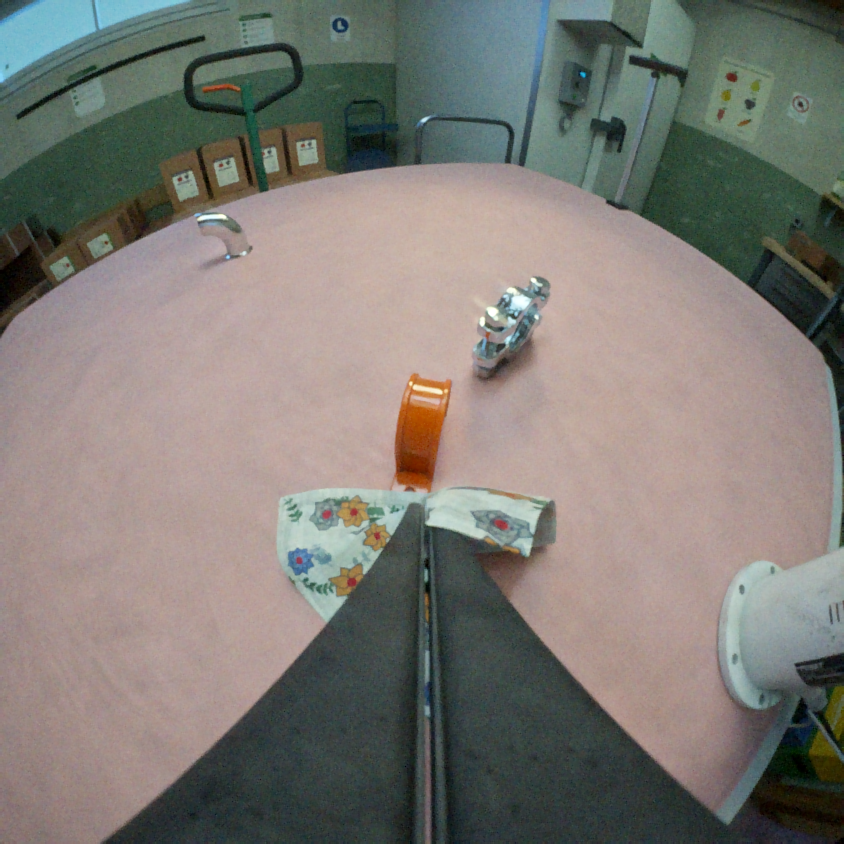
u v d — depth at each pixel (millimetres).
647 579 164
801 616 77
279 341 294
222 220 367
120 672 106
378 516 192
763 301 499
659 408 256
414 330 306
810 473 203
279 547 174
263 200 635
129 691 100
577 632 148
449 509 85
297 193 652
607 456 224
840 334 912
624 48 739
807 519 170
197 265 417
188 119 1145
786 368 327
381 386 260
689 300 409
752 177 1065
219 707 111
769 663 84
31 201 777
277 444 223
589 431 238
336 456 220
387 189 645
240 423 233
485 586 55
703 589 153
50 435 210
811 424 251
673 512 192
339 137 1784
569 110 1061
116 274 442
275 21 902
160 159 1226
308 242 443
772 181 949
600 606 156
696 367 299
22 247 692
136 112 904
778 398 278
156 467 203
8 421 214
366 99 1627
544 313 336
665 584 160
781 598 100
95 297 390
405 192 627
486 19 809
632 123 1153
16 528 142
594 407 254
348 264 391
